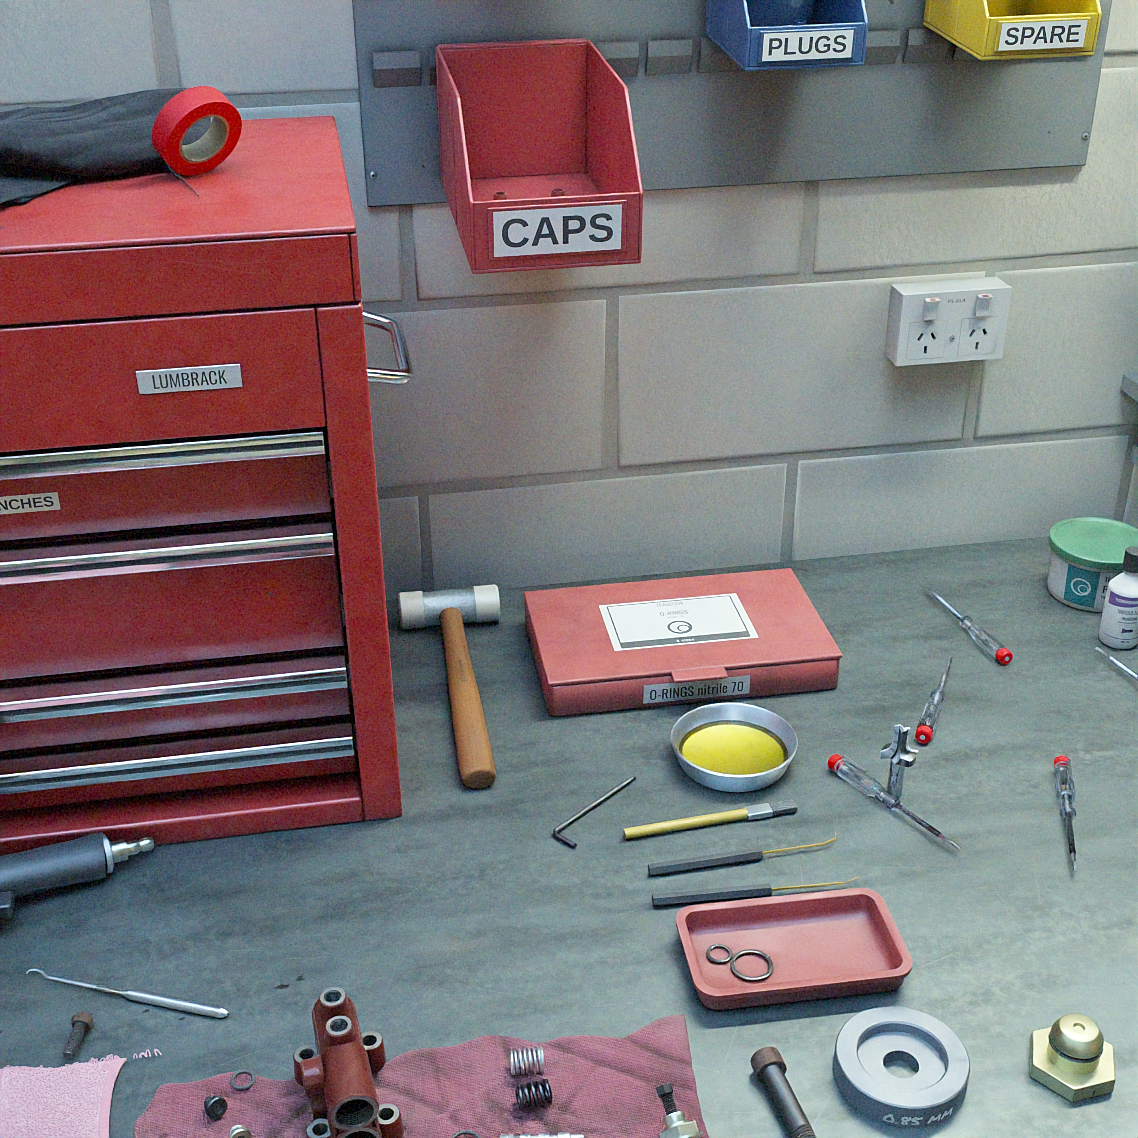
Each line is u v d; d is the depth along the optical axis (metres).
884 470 1.648
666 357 1.538
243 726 1.222
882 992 1.073
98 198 1.072
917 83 1.440
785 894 1.164
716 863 1.188
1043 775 1.292
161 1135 0.966
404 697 1.406
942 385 1.609
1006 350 1.602
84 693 1.148
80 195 1.079
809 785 1.283
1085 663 1.445
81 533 1.111
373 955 1.110
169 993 1.079
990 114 1.467
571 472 1.584
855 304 1.546
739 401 1.576
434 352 1.492
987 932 1.125
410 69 1.345
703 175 1.447
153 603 1.148
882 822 1.239
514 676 1.435
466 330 1.487
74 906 1.160
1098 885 1.169
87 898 1.168
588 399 1.546
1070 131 1.490
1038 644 1.476
